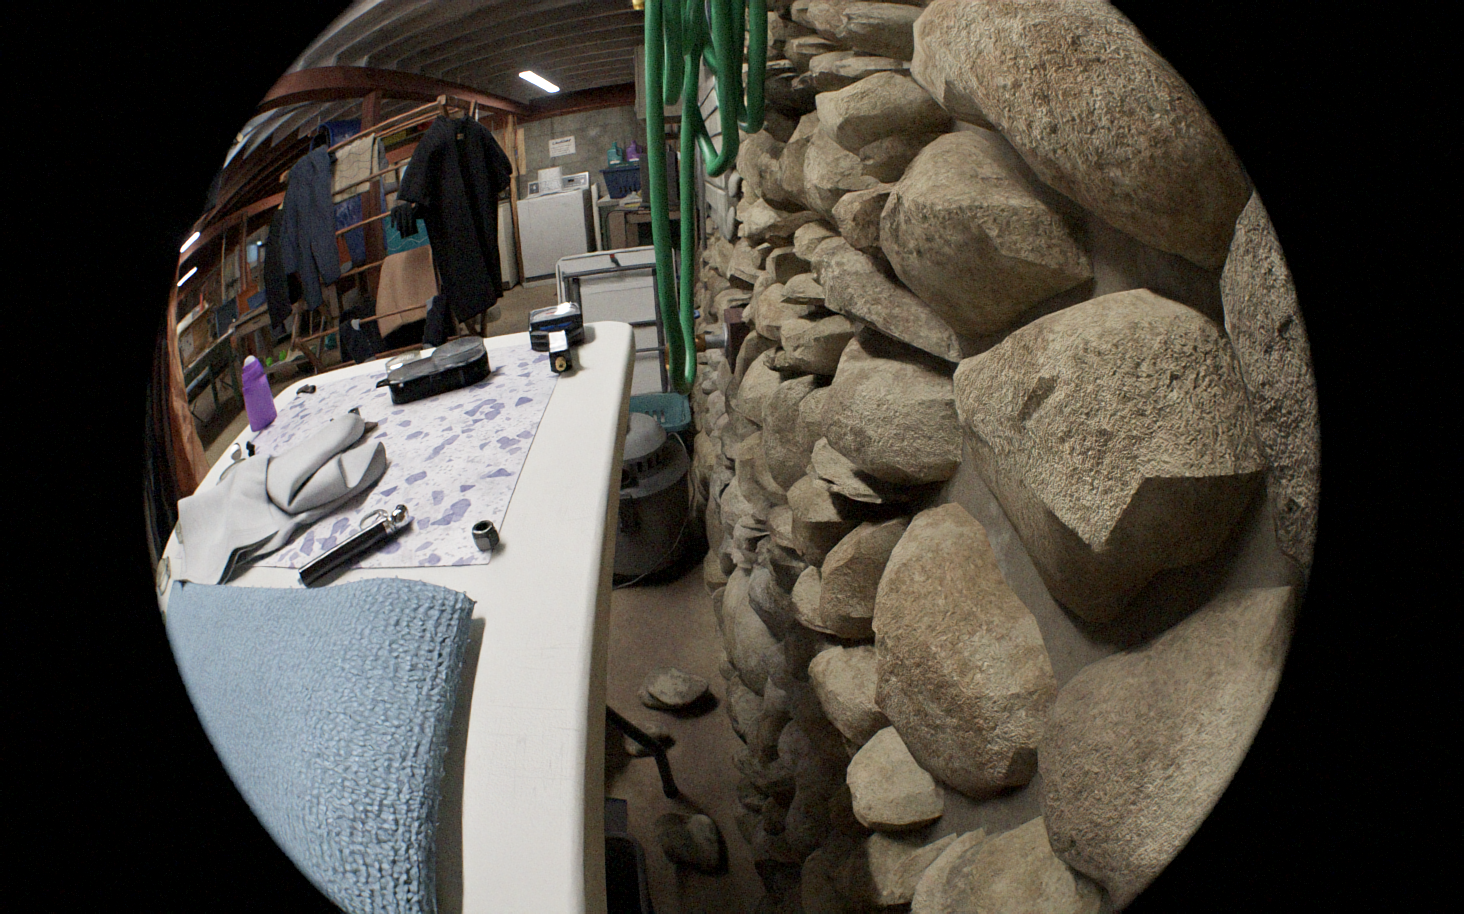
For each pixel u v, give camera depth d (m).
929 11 0.188
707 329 1.716
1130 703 0.142
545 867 0.147
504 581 0.283
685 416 2.112
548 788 0.178
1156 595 0.188
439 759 0.171
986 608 0.304
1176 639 0.141
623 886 0.774
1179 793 0.088
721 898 0.819
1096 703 0.167
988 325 0.319
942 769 0.312
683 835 0.885
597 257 2.261
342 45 1.171
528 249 5.258
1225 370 0.124
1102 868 0.114
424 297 1.831
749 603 0.897
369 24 1.167
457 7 1.557
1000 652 0.278
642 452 1.449
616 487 0.391
